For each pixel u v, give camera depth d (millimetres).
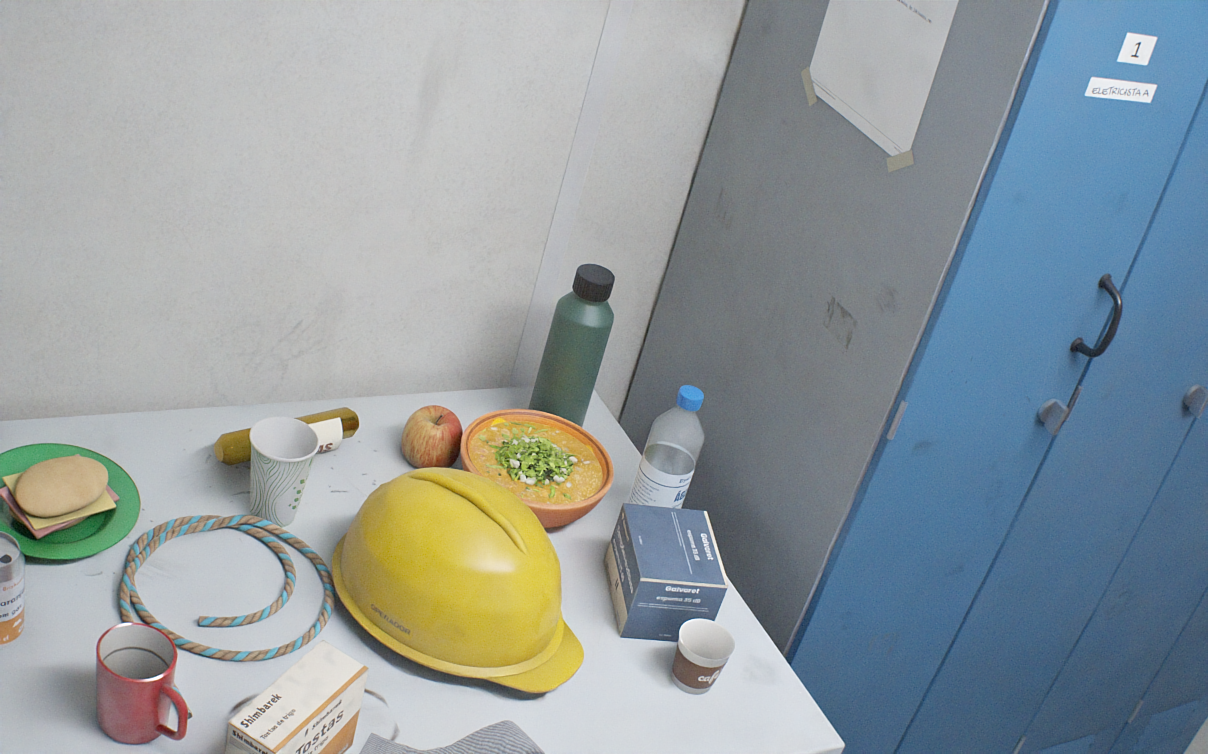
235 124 1769
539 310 2129
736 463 2045
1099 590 2215
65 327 1828
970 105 1610
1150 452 2051
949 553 1970
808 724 1743
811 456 1900
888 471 1809
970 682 2202
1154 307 1855
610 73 1946
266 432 1792
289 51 1743
